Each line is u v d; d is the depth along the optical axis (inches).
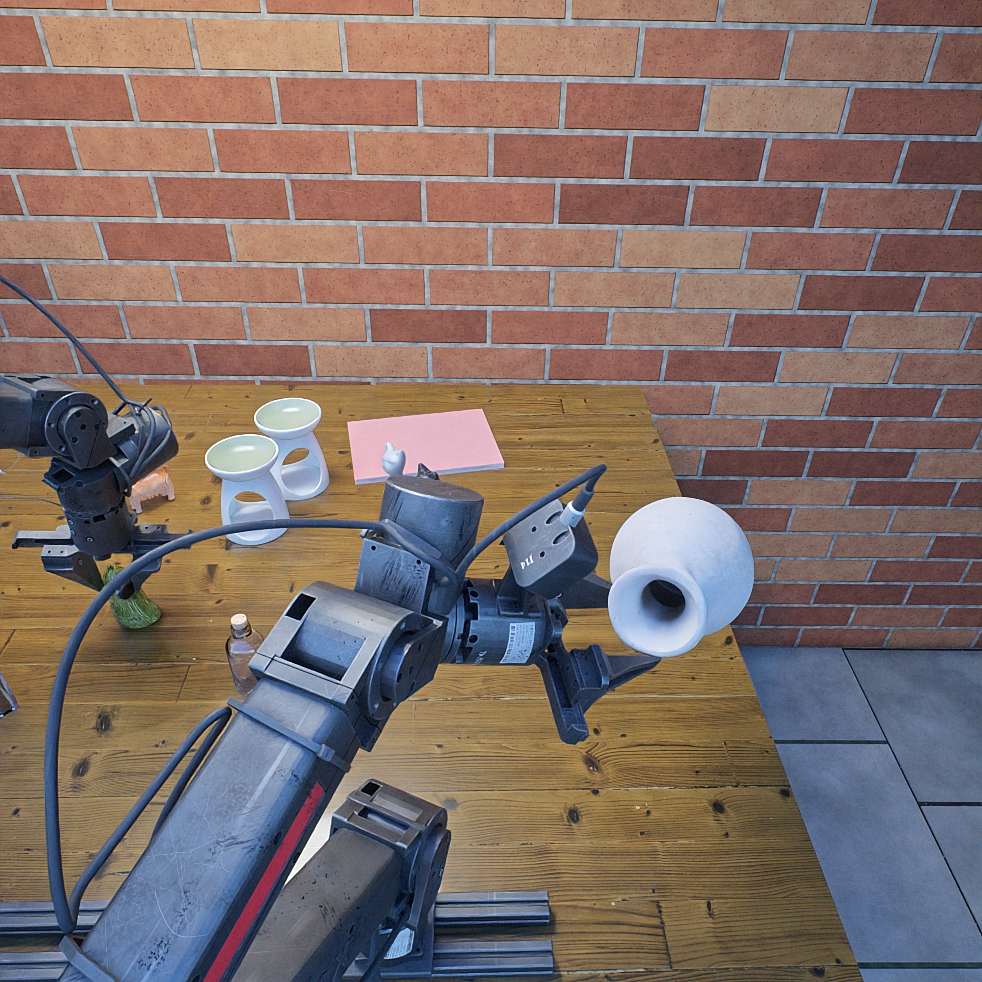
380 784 22.58
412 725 31.45
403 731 31.20
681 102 47.37
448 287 54.28
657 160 49.36
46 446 26.47
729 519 25.06
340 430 49.90
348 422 49.97
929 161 49.50
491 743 30.81
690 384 58.97
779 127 48.25
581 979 23.90
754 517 66.70
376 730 16.27
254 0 44.10
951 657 75.81
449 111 47.59
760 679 73.17
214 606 36.77
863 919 55.38
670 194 50.62
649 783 29.48
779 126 48.22
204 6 44.26
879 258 53.24
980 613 73.83
